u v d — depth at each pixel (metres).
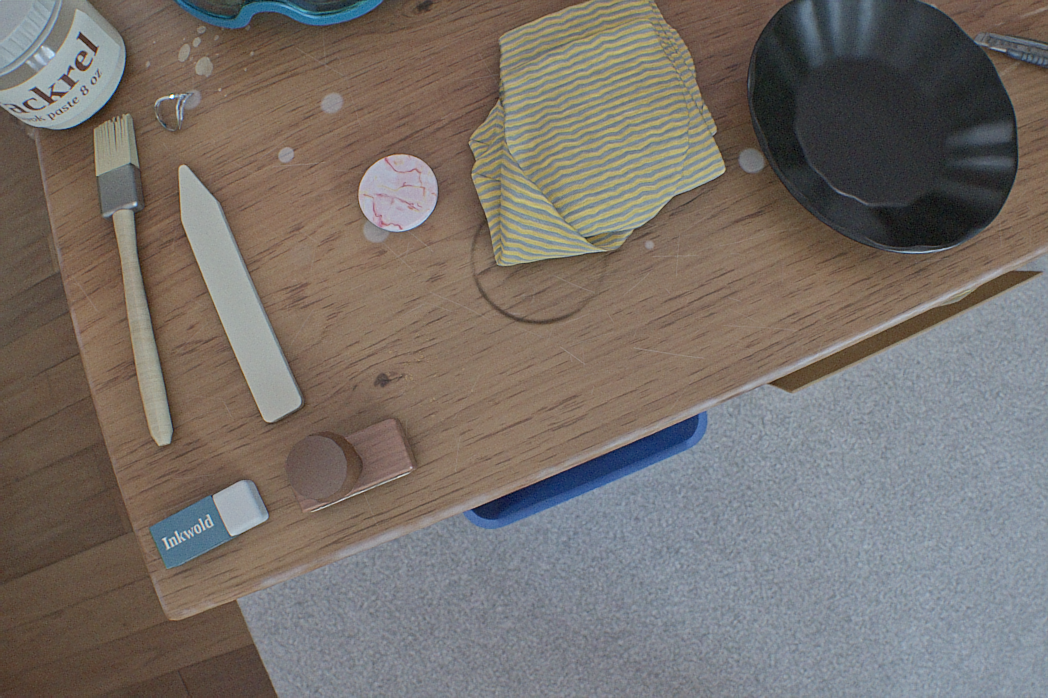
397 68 0.373
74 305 0.361
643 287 0.356
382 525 0.344
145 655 1.109
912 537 1.106
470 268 0.359
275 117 0.371
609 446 0.348
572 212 0.339
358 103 0.371
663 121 0.348
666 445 0.865
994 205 0.324
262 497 0.347
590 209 0.339
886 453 1.124
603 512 1.122
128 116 0.366
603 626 1.100
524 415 0.349
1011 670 1.071
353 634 1.105
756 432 1.133
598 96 0.350
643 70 0.351
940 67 0.348
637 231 0.359
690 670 1.089
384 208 0.356
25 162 1.227
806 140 0.354
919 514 1.110
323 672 1.098
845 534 1.109
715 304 0.354
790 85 0.354
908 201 0.349
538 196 0.331
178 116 0.361
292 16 0.357
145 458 0.350
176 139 0.371
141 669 1.106
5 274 1.199
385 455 0.330
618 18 0.363
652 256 0.358
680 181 0.353
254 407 0.352
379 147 0.368
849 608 1.094
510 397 0.351
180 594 0.341
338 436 0.296
